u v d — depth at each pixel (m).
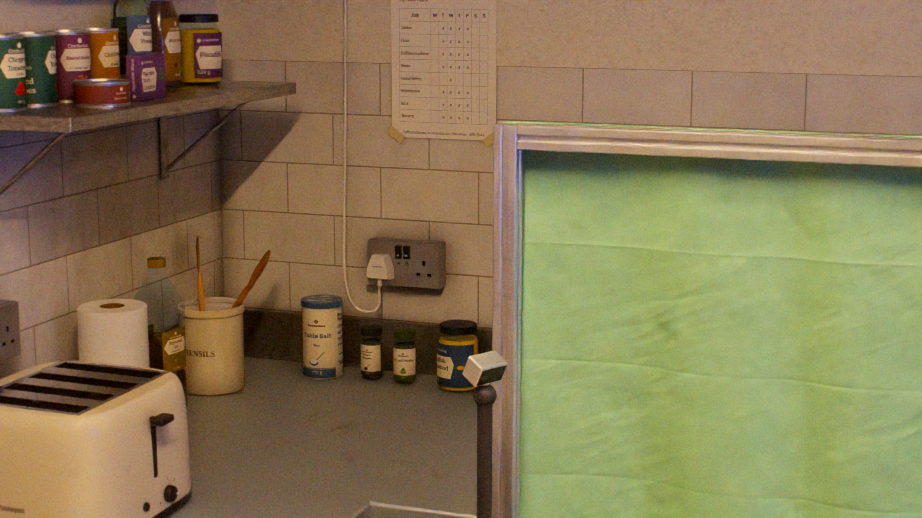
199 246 2.945
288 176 2.956
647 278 1.870
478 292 2.862
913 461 1.799
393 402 2.726
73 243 2.539
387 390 2.804
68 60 2.314
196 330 2.742
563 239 1.896
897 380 1.784
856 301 1.776
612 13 2.679
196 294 2.946
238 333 2.776
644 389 1.903
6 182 2.355
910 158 1.688
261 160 2.970
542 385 1.932
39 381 2.146
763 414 1.842
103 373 2.192
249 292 3.032
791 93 2.598
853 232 1.764
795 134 1.745
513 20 2.744
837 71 2.565
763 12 2.589
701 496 1.881
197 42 2.673
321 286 2.974
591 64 2.709
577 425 1.936
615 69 2.695
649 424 1.909
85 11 2.529
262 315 3.014
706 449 1.868
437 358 2.799
